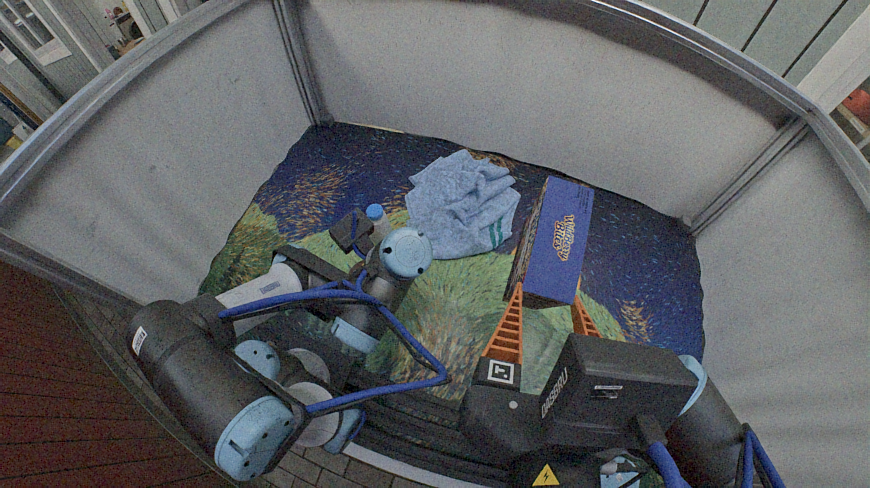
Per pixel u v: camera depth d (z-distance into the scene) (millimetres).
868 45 203
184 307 208
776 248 431
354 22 635
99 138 305
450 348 631
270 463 168
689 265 735
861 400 167
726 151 545
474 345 635
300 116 908
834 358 233
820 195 315
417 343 267
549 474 124
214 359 178
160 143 448
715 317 595
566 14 477
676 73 468
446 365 613
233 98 600
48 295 1031
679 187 717
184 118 482
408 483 1000
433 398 542
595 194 850
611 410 102
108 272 384
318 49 729
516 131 816
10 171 161
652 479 455
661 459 75
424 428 512
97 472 405
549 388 130
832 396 213
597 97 625
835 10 210
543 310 675
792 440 254
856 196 237
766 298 430
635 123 628
